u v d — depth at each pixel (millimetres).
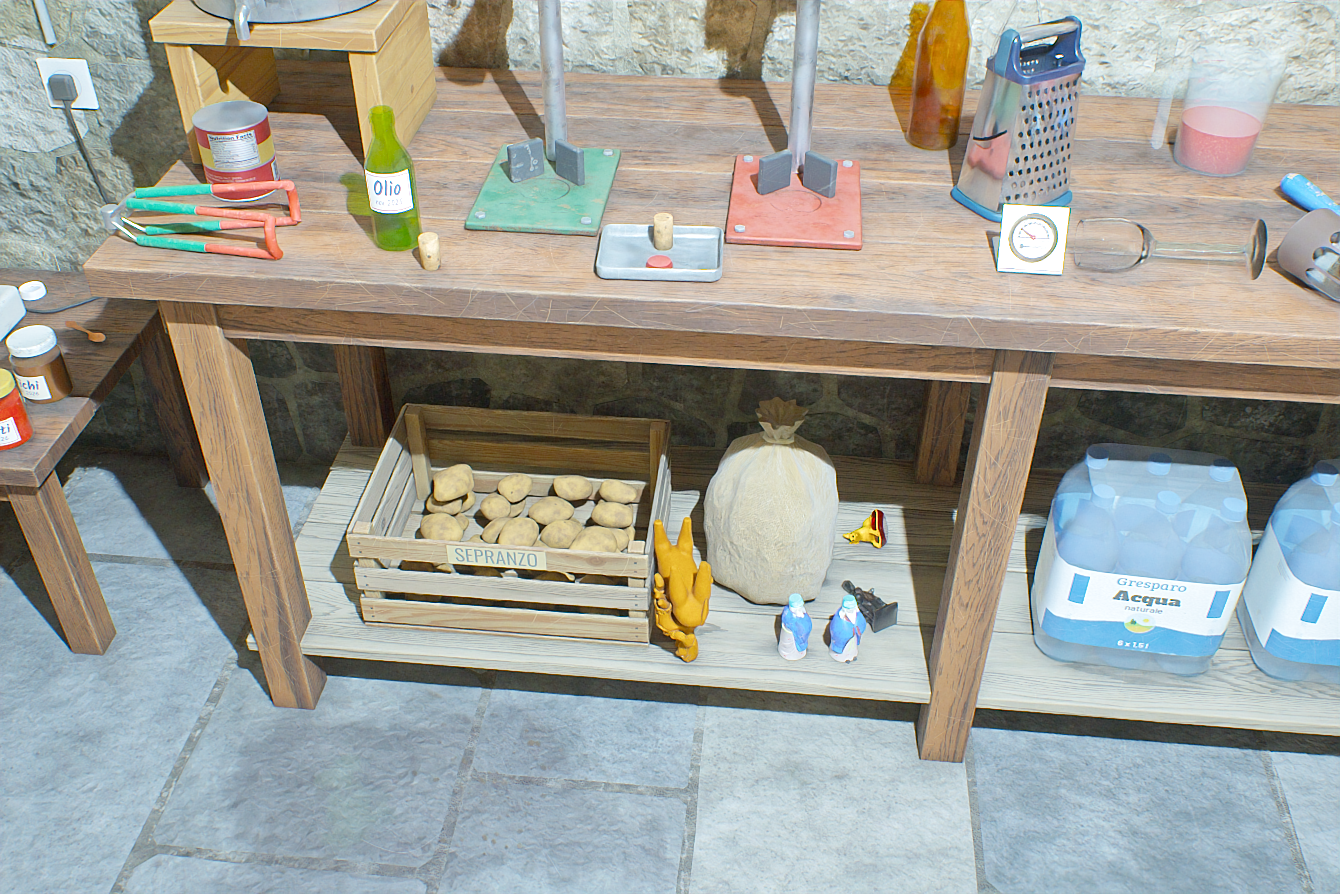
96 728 2076
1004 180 1620
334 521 2247
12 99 2172
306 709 2109
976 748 2054
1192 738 2071
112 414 2583
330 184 1723
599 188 1689
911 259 1571
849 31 1959
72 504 2514
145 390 2535
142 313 2250
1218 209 1679
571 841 1912
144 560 2391
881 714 2107
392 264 1556
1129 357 1552
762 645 2020
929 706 1957
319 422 2539
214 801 1965
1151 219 1656
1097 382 1578
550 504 2145
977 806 1967
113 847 1900
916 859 1891
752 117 1900
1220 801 1975
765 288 1515
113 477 2580
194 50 1674
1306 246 1482
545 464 2233
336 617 2064
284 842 1908
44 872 1867
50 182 2268
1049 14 1913
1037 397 1588
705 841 1913
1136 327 1457
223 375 1695
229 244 1592
